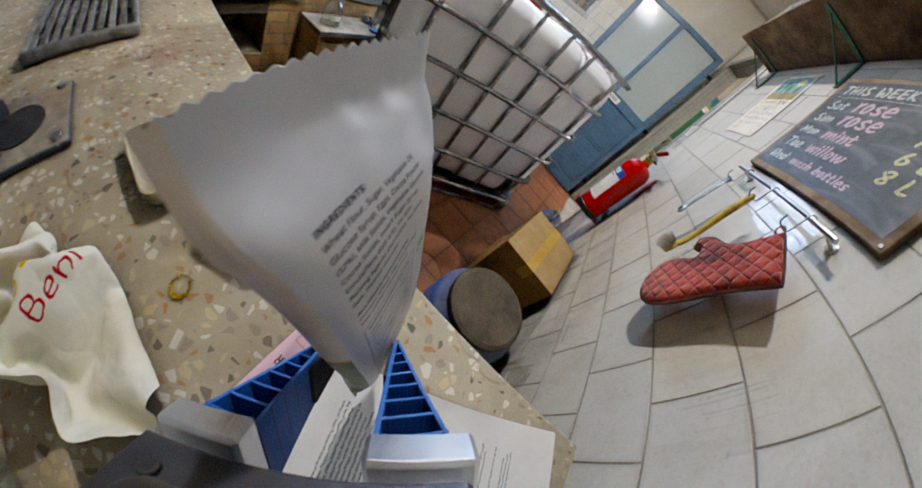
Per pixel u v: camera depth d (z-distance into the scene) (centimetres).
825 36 31.2
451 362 24.7
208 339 13.9
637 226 91.1
